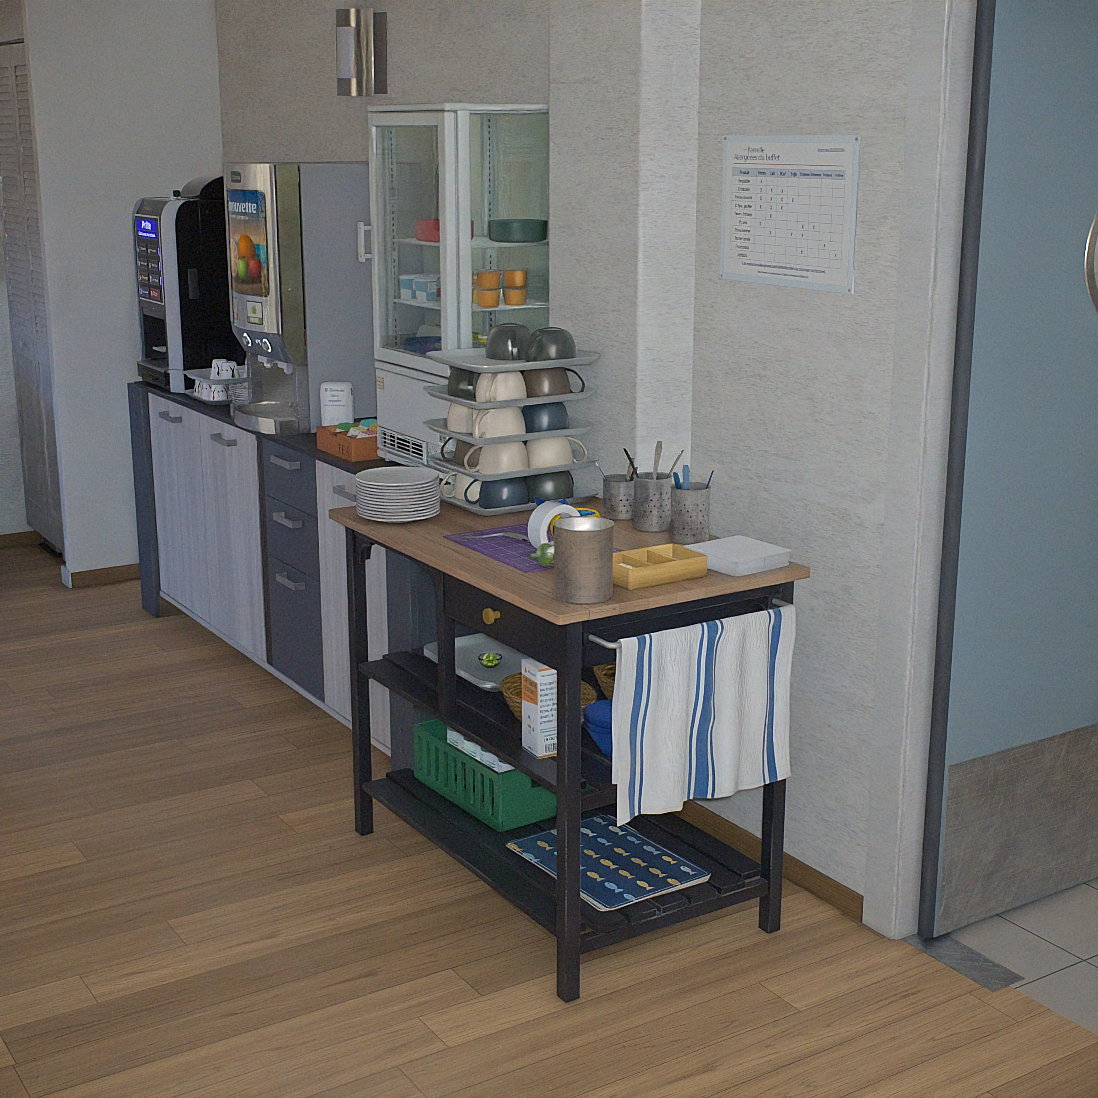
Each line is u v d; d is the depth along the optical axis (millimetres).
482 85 4561
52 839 4066
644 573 3213
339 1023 3227
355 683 3977
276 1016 3253
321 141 5507
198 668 5365
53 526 6571
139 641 5649
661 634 3122
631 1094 2990
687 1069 3070
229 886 3814
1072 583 3549
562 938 3269
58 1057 3108
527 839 3691
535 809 3798
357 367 4871
